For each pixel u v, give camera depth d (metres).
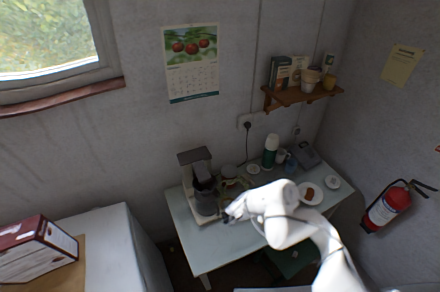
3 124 0.576
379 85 0.986
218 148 1.190
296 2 0.803
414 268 1.008
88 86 0.709
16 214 0.811
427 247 0.921
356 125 1.220
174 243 1.607
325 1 0.847
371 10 0.876
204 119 1.013
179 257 1.511
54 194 0.849
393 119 0.961
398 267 1.093
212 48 0.796
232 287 1.333
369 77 1.030
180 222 1.018
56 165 0.770
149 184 1.122
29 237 0.513
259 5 0.747
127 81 0.724
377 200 1.081
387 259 1.156
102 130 0.794
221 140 1.160
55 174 0.792
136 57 0.684
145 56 0.698
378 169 1.129
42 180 0.773
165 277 1.191
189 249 0.904
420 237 0.939
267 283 1.353
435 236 0.878
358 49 1.033
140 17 0.600
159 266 1.168
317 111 1.412
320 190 1.164
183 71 0.805
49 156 0.728
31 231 0.528
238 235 0.970
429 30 0.710
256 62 0.921
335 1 0.876
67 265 0.677
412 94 0.829
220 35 0.774
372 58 0.971
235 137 1.196
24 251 0.529
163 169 1.099
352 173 1.345
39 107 0.589
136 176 1.041
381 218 1.010
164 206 1.313
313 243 1.180
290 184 0.428
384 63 0.916
